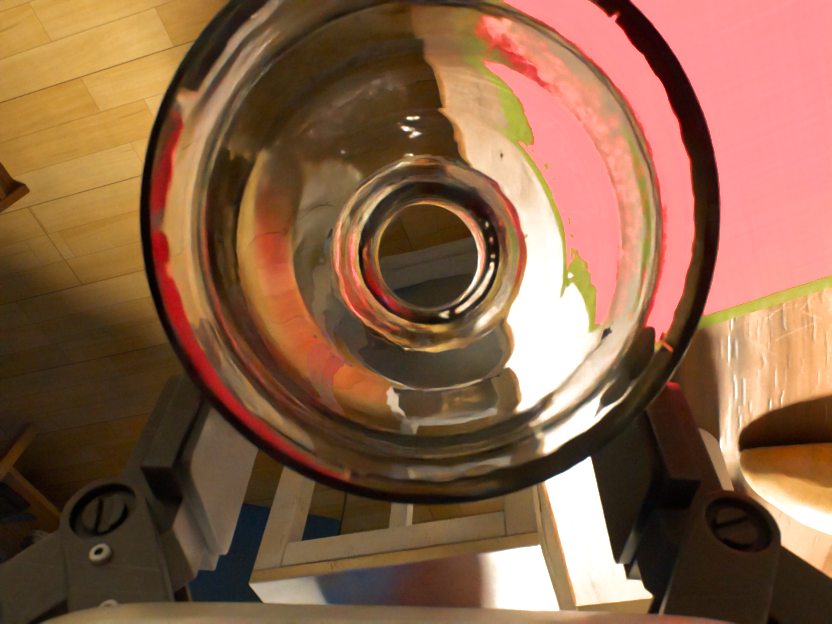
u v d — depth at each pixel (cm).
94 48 111.5
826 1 24.3
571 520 44.2
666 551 9.7
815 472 35.5
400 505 120.2
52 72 114.4
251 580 68.0
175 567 10.2
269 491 182.1
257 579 67.9
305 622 6.6
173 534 9.8
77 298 144.3
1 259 138.9
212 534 11.0
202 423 10.4
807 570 9.2
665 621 6.8
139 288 141.8
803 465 35.9
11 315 148.1
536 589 65.8
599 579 48.2
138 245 135.1
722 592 8.4
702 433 37.8
